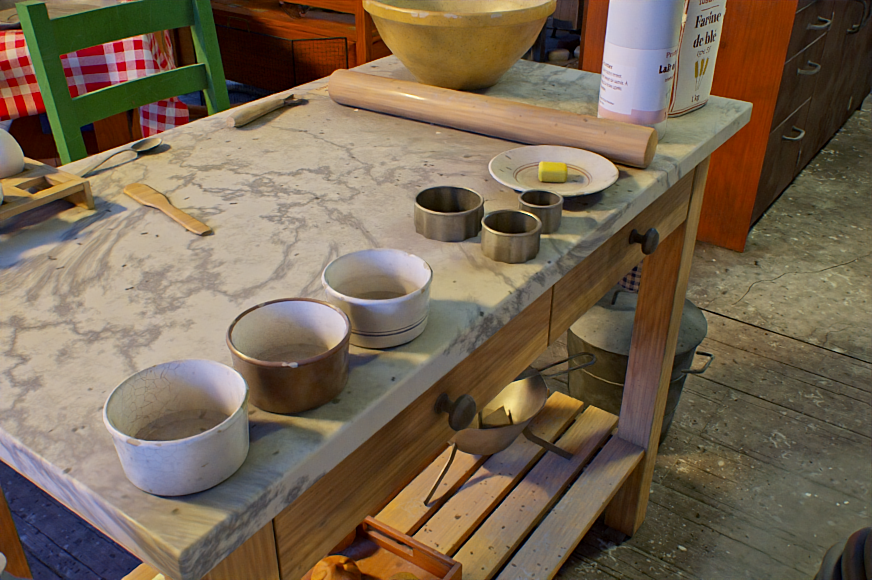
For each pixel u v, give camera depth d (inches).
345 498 26.77
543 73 52.36
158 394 22.22
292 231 32.97
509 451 57.36
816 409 75.54
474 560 49.12
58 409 23.29
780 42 89.20
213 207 34.82
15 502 64.64
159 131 73.30
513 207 35.12
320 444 22.19
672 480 67.46
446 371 26.69
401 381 24.64
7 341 26.15
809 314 89.56
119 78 69.72
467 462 56.36
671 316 52.34
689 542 61.85
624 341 63.68
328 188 36.63
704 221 102.71
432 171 38.42
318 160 39.44
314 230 33.07
